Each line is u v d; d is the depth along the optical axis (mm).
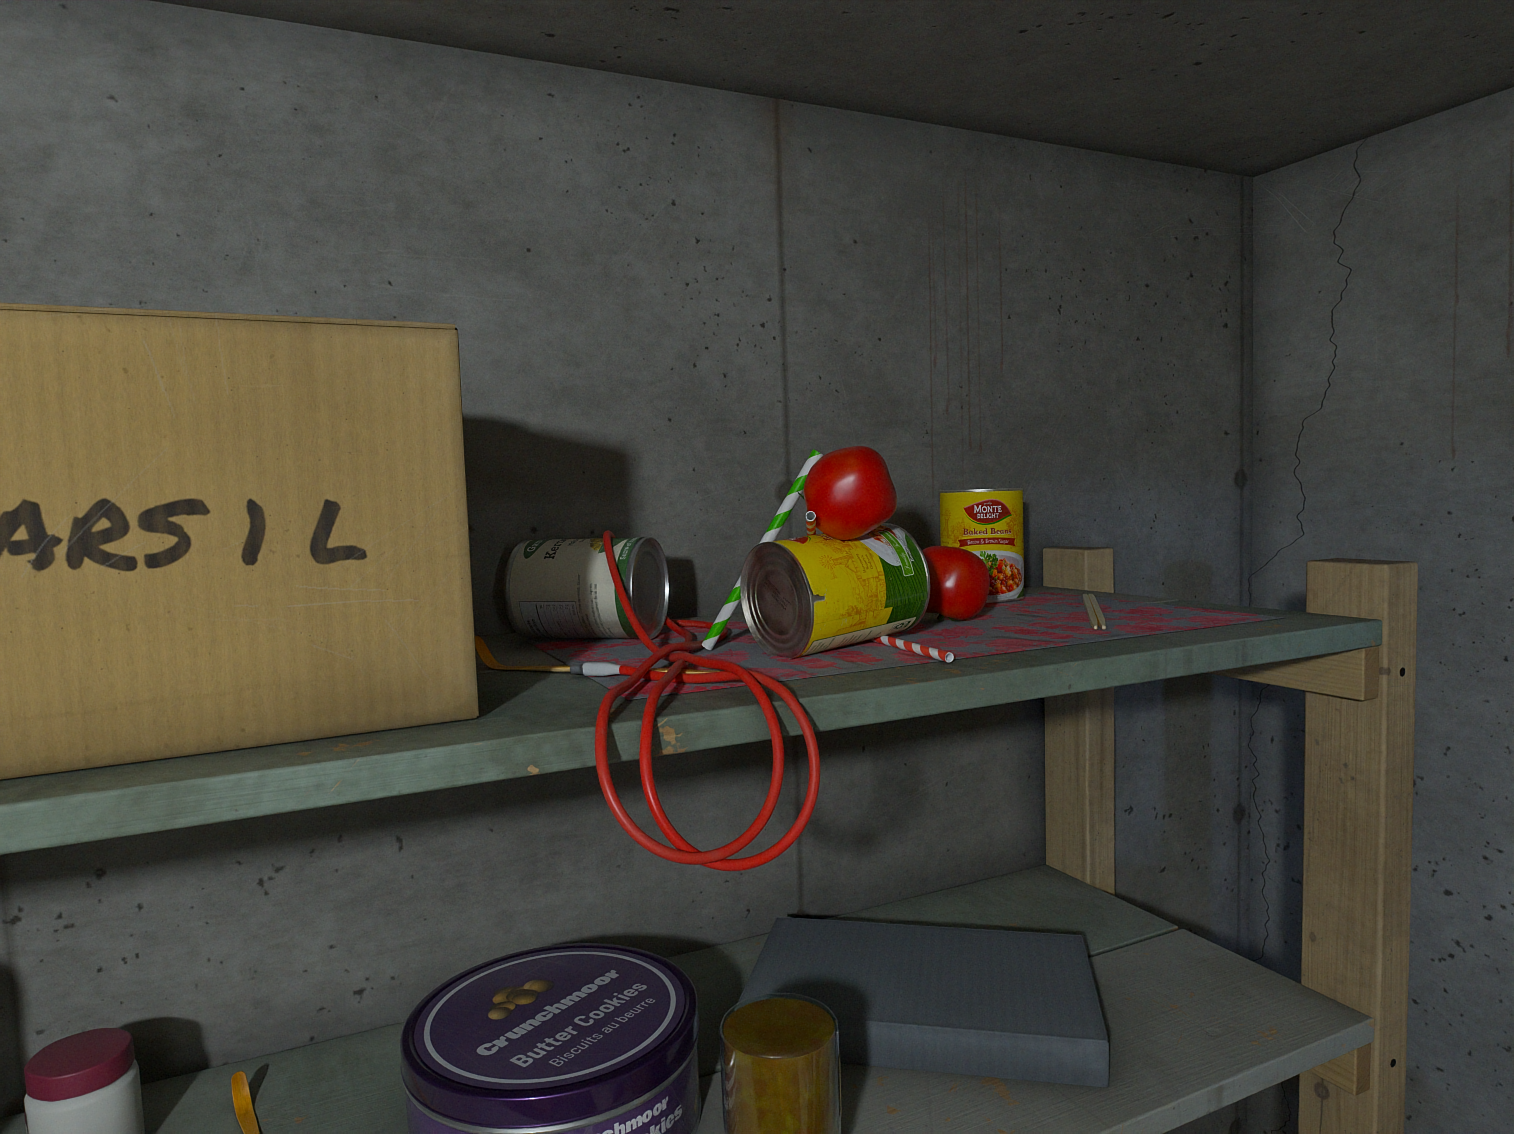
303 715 430
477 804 786
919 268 941
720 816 881
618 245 812
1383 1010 715
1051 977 728
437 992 653
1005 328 989
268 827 721
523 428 786
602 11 700
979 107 901
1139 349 1070
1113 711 982
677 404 842
